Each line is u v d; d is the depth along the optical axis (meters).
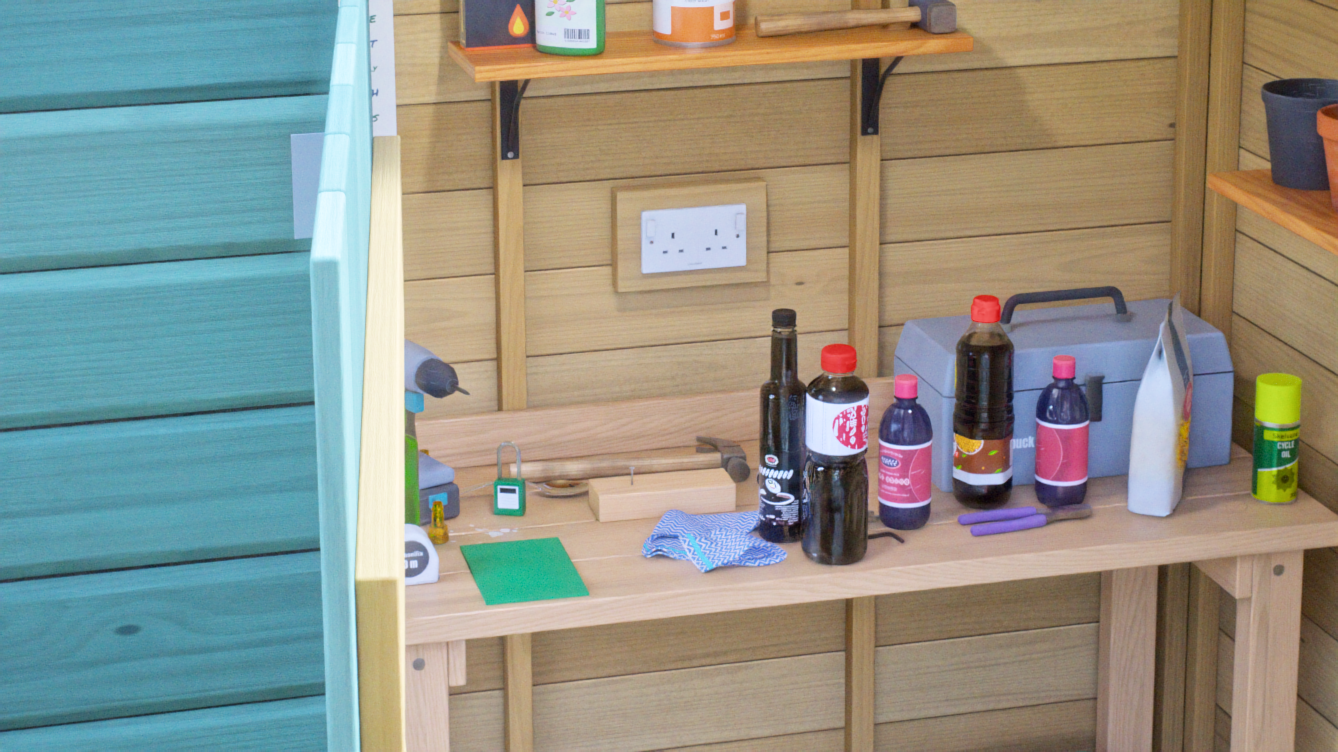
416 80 3.805
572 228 3.909
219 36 2.123
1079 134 4.064
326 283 1.214
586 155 3.889
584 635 4.056
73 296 2.142
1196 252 4.115
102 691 2.220
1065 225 4.092
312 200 2.169
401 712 1.296
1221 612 4.221
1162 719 4.286
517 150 3.822
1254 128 4.007
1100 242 4.112
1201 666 4.239
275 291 2.180
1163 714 4.283
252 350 2.186
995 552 3.572
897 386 3.618
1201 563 3.785
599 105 3.877
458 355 3.910
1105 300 4.135
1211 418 3.850
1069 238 4.098
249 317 2.179
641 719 4.108
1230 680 4.210
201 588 2.221
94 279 2.145
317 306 1.216
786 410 3.560
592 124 3.881
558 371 3.952
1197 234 4.109
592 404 3.926
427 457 3.734
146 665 2.224
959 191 4.039
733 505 3.717
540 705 4.064
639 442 3.946
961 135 4.019
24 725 2.216
